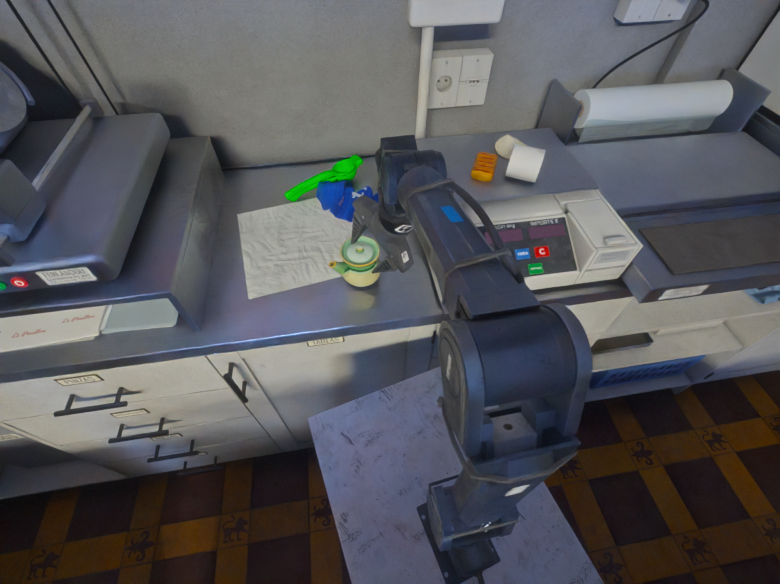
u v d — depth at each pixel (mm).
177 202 747
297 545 1241
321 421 625
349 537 525
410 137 513
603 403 1540
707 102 936
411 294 768
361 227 658
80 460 1292
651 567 1207
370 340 829
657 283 712
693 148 926
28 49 770
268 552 1229
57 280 570
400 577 498
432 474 575
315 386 967
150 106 892
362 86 934
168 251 664
